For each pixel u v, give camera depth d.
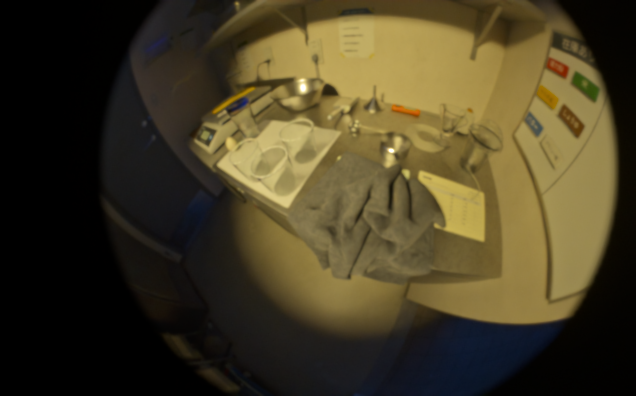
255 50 0.604
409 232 0.204
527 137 0.206
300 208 0.288
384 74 0.548
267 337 0.497
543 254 0.098
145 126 0.340
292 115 0.558
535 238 0.134
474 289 0.244
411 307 0.693
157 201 0.529
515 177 0.249
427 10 0.297
